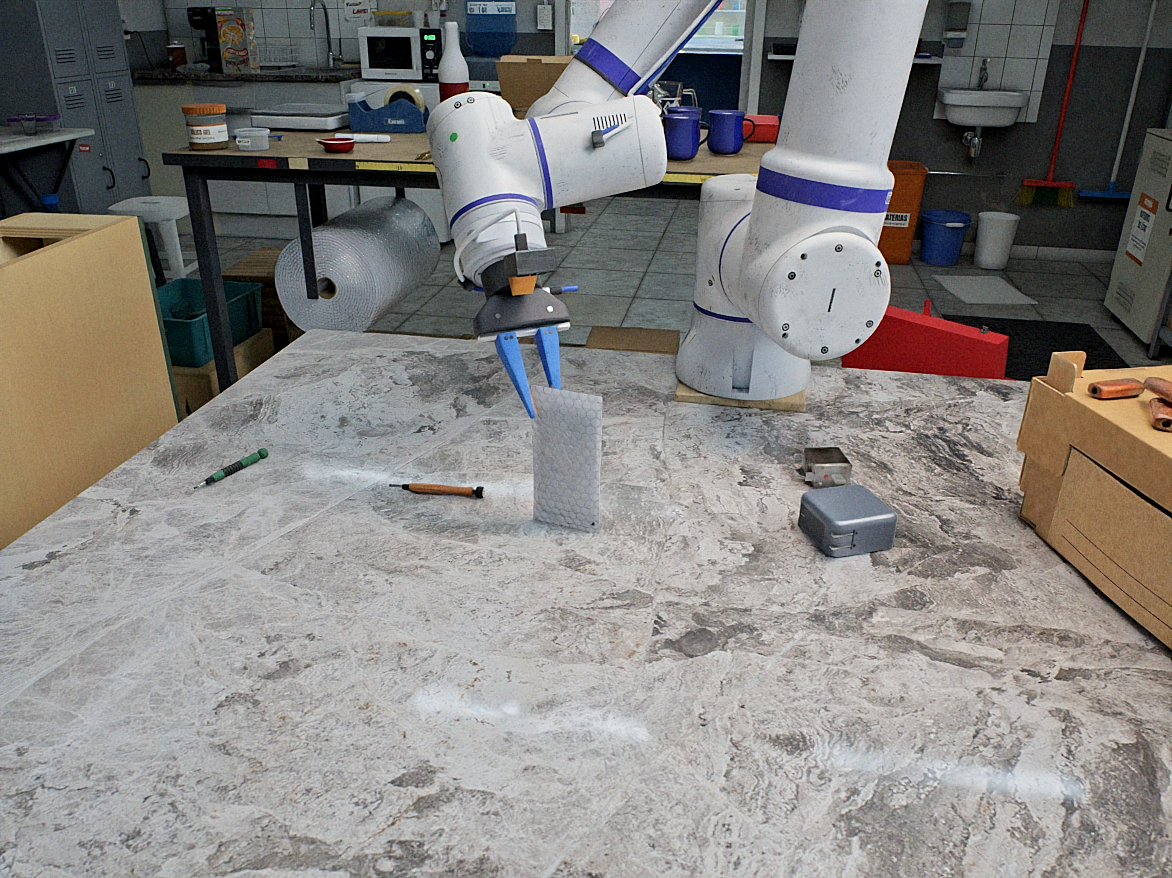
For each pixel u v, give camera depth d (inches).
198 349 104.79
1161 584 32.64
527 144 39.20
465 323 154.57
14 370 55.51
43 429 58.36
